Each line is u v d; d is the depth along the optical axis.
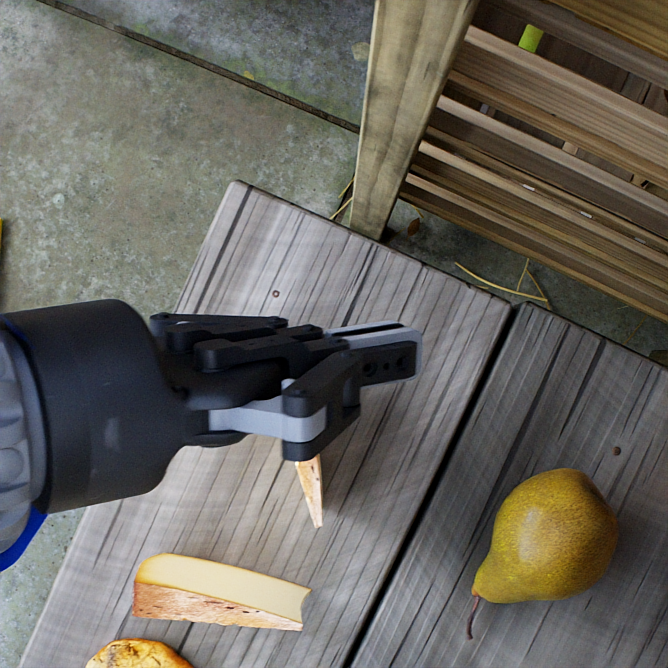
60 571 0.799
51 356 0.391
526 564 0.701
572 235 1.083
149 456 0.409
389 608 0.778
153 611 0.678
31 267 1.642
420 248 1.591
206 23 1.587
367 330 0.482
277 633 0.786
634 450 0.753
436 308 0.756
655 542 0.757
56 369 0.390
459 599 0.773
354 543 0.776
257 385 0.424
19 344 0.401
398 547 0.775
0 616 1.695
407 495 0.769
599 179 0.835
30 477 0.383
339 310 0.762
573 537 0.687
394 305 0.758
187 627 0.792
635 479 0.754
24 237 1.639
